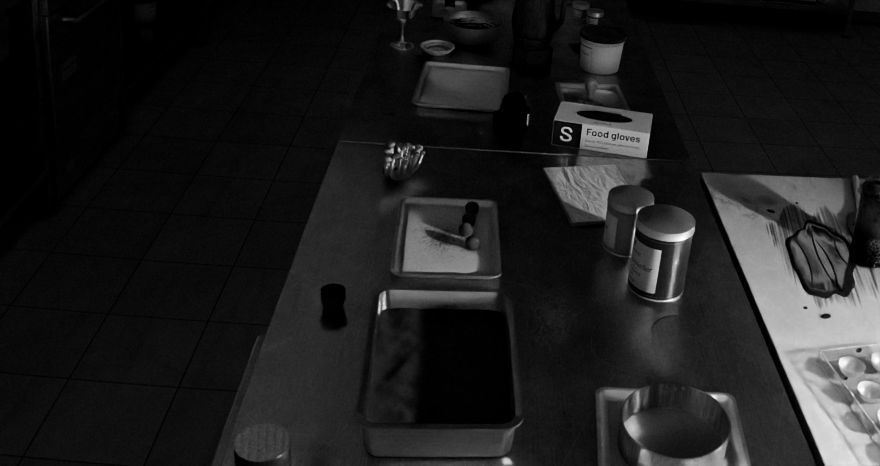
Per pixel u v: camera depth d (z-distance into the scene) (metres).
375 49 2.539
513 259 1.647
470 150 2.036
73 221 2.997
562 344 1.434
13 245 2.804
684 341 1.482
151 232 3.019
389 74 2.384
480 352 1.342
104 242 2.916
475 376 1.289
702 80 5.142
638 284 1.586
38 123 2.878
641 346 1.455
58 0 2.904
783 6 6.125
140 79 3.773
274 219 3.223
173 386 2.352
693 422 1.288
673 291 1.587
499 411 1.227
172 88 4.120
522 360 1.383
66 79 3.017
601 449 1.206
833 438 1.298
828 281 1.705
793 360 1.466
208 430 2.226
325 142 3.844
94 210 3.083
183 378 2.388
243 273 2.890
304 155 3.709
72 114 3.084
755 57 5.633
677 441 1.247
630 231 1.690
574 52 2.727
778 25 6.340
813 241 1.839
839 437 1.301
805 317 1.587
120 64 3.537
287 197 3.379
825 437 1.298
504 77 2.460
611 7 3.206
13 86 2.878
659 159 2.120
